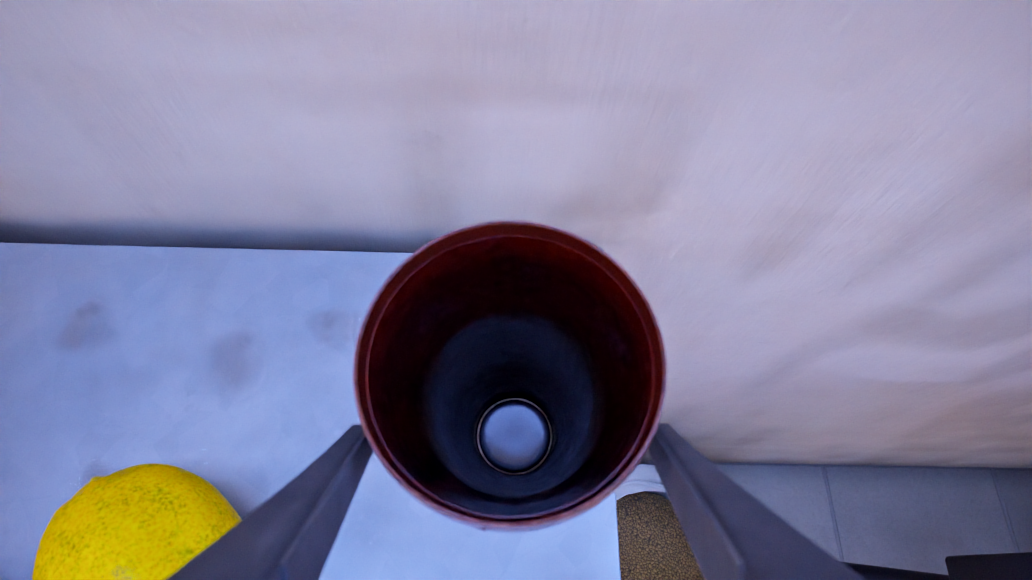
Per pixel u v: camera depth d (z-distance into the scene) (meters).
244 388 0.321
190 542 0.234
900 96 0.266
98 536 0.225
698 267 0.414
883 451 0.990
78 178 0.330
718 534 0.098
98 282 0.343
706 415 0.788
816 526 1.063
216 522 0.246
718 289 0.445
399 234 0.379
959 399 0.704
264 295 0.343
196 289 0.343
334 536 0.115
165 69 0.257
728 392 0.690
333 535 0.115
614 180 0.325
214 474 0.303
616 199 0.341
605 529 0.298
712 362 0.595
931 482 1.099
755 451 1.004
